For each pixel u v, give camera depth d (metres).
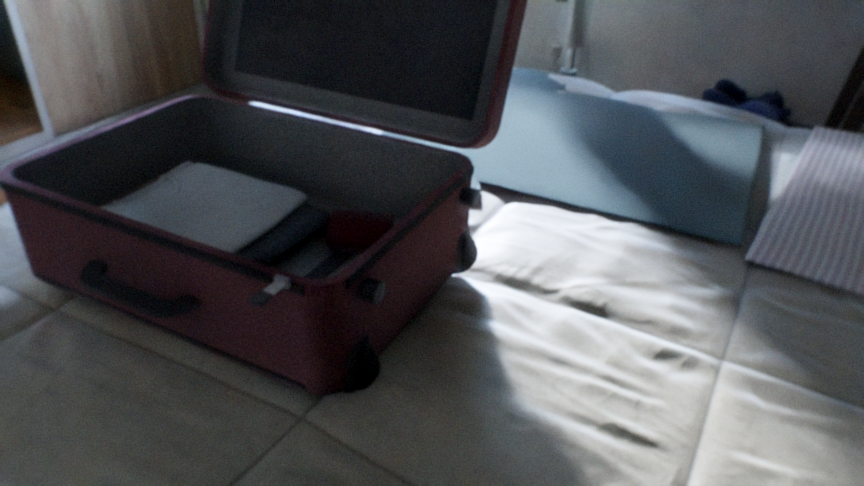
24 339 0.817
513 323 0.856
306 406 0.743
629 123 1.412
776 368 0.812
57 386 0.745
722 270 0.983
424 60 0.971
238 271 0.683
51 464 0.667
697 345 0.847
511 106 1.476
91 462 0.663
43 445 0.680
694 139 1.351
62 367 0.774
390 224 0.896
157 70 2.867
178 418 0.720
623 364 0.807
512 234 1.044
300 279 0.657
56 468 0.663
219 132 1.106
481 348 0.808
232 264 0.681
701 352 0.837
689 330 0.866
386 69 0.997
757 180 1.233
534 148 1.294
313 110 1.017
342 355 0.706
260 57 1.089
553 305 0.908
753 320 0.887
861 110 1.477
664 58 2.074
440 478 0.661
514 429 0.706
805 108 1.941
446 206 0.842
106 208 0.935
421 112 0.983
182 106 1.071
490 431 0.704
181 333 0.789
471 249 0.920
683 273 0.973
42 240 0.838
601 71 2.192
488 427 0.709
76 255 0.817
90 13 2.533
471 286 0.935
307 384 0.721
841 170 1.254
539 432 0.702
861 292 0.927
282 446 0.695
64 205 0.774
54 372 0.764
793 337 0.863
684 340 0.854
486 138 0.920
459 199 0.872
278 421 0.724
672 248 1.026
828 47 1.844
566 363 0.800
